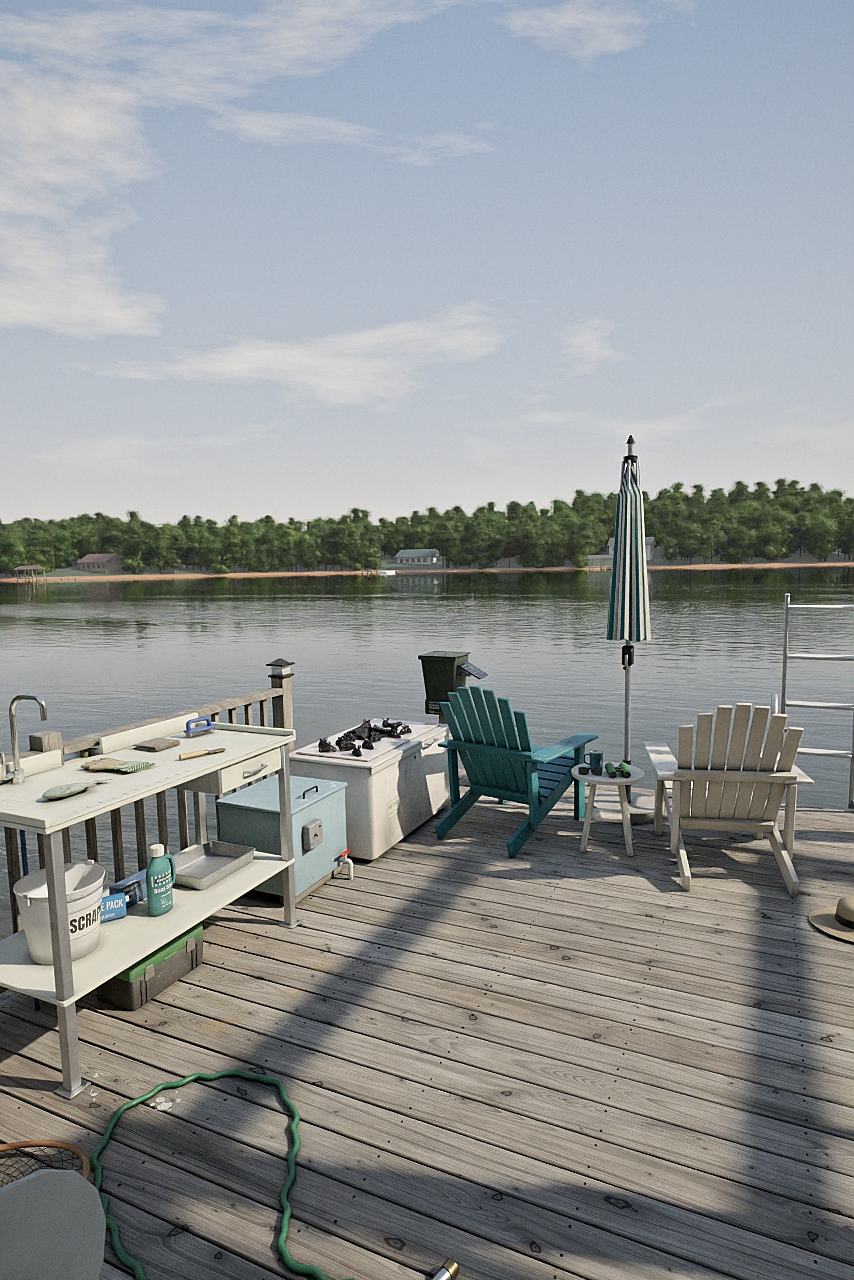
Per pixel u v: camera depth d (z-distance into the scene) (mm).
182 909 2949
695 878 3885
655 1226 1858
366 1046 2576
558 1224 1869
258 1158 2096
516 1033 2632
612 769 4184
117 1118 2240
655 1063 2461
